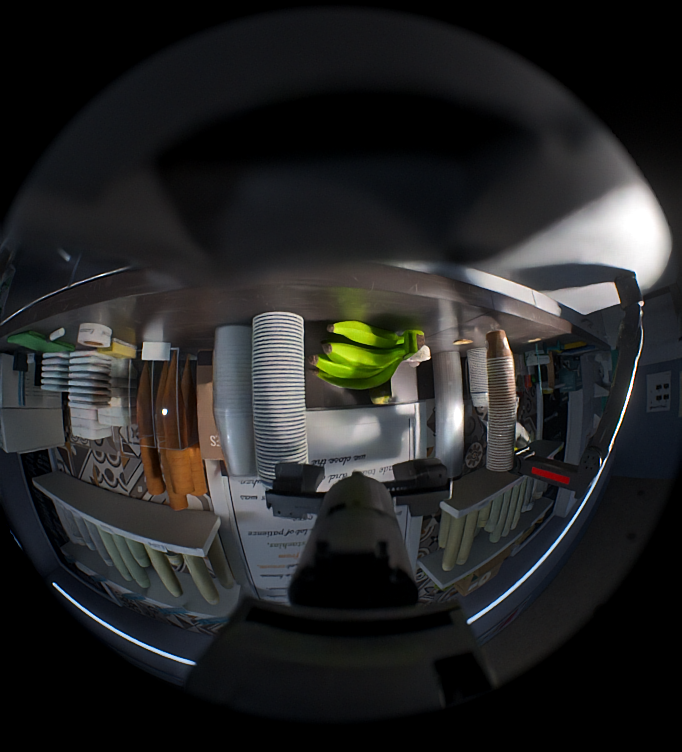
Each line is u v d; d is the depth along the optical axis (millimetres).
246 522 630
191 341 421
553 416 1120
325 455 729
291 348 308
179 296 210
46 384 253
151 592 302
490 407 363
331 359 344
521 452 419
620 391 141
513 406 331
